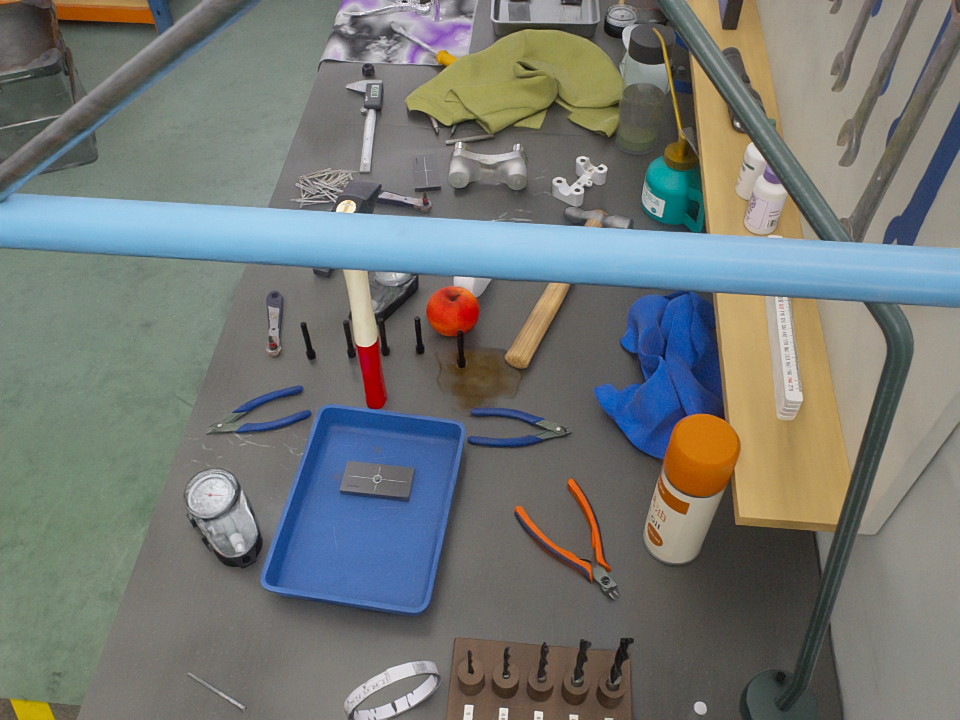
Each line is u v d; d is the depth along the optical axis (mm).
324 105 1476
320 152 1396
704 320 1094
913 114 640
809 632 721
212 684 866
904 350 529
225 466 1025
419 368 1116
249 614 911
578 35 1596
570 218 1276
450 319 1110
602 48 1581
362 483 996
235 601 920
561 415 1069
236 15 254
